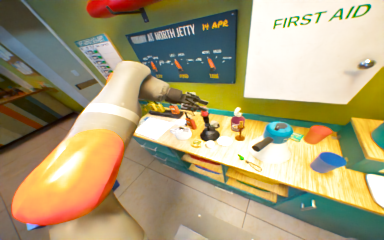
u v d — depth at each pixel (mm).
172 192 1374
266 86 545
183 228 609
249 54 474
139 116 377
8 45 1741
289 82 494
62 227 231
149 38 731
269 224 1040
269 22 383
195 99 533
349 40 346
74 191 180
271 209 1116
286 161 627
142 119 1129
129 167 1735
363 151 485
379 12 294
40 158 2207
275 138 535
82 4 754
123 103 336
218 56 649
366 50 348
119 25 764
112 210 271
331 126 697
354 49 355
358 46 348
